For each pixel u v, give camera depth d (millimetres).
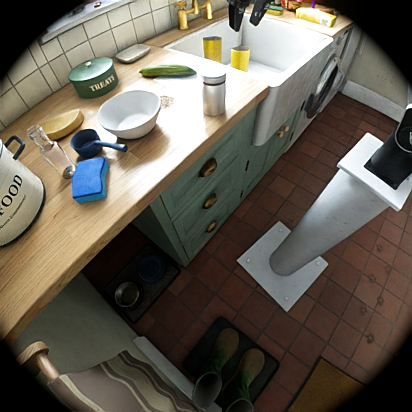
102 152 509
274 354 1016
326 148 1655
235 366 997
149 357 916
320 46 767
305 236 756
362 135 1717
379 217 1342
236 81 625
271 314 1112
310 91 987
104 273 1265
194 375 980
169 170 470
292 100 831
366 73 1725
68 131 542
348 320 1063
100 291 1214
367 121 1805
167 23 845
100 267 1284
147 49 735
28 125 596
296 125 1353
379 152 423
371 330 1023
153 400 455
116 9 648
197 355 1031
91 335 702
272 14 942
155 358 931
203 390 802
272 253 1259
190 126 535
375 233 1290
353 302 1105
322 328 1057
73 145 490
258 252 1267
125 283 1176
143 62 724
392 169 410
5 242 387
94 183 430
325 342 1024
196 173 640
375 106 1871
